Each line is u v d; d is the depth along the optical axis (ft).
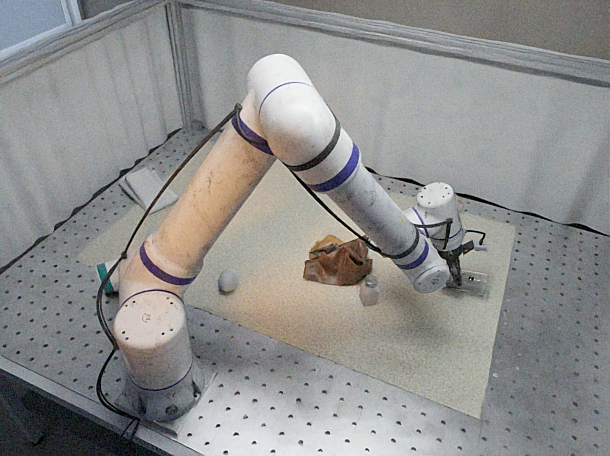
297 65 3.422
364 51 5.908
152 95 6.760
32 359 4.567
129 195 6.360
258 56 6.569
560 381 4.505
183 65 6.954
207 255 5.586
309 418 4.180
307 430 4.102
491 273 5.489
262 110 3.156
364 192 3.387
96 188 6.385
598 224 6.026
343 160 3.114
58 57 5.262
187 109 7.383
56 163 5.659
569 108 5.382
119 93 6.255
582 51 5.158
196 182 3.658
